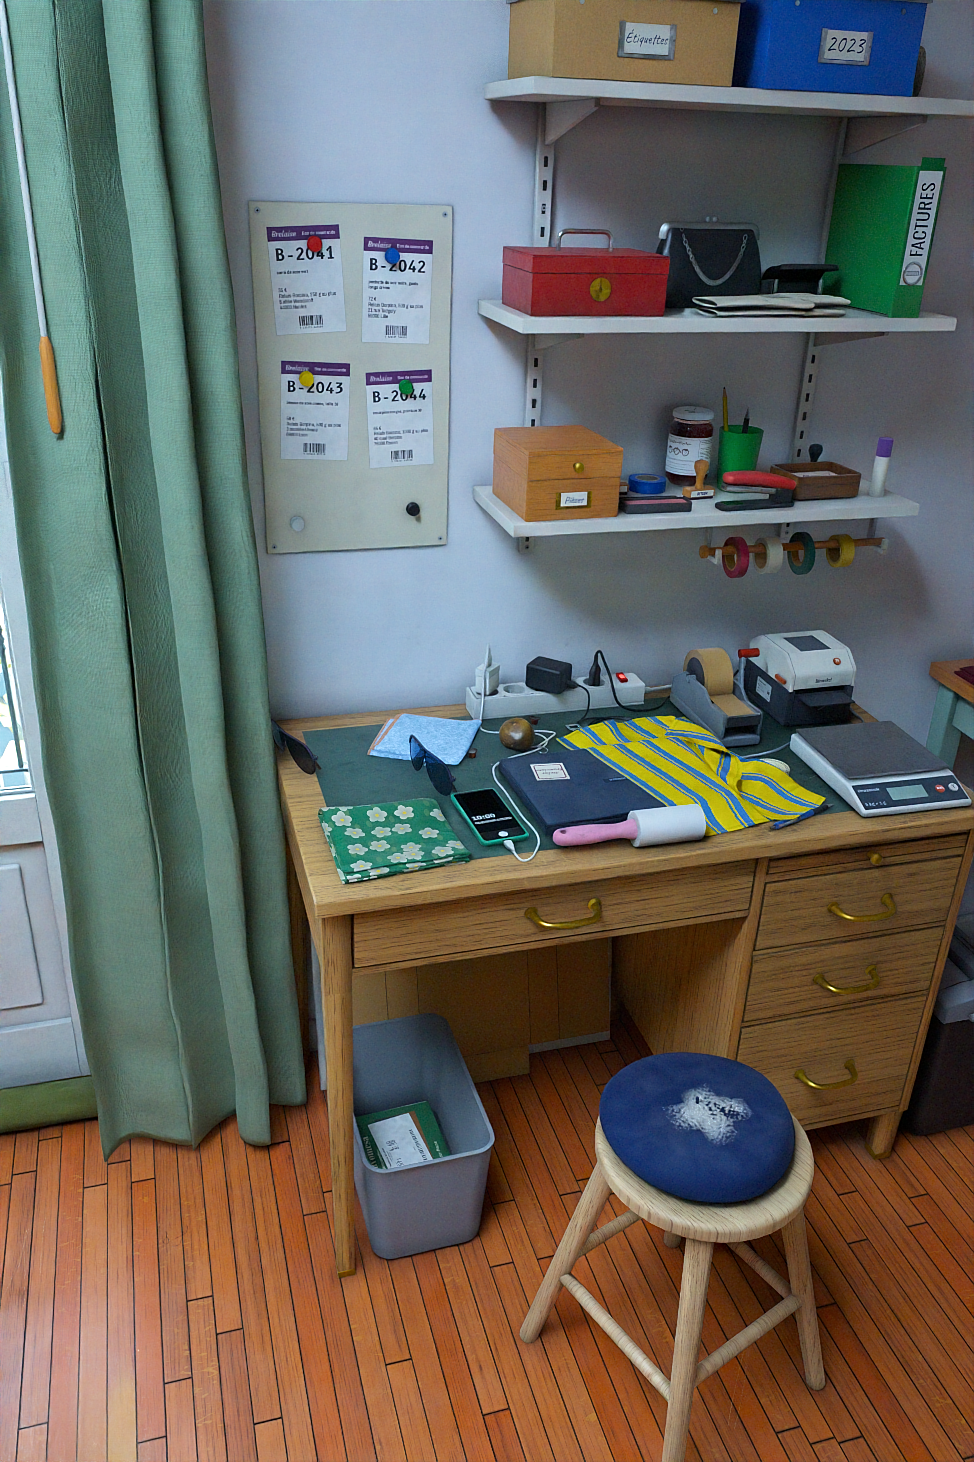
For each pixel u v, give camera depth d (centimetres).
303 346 175.5
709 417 189.5
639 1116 154.7
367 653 201.3
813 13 152.4
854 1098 203.3
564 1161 211.3
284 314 172.7
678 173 180.3
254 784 184.0
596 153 175.6
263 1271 188.6
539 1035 230.2
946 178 192.7
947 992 205.8
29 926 207.9
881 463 191.3
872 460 212.4
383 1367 174.3
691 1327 150.1
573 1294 168.8
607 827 164.4
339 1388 171.2
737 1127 152.7
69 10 129.6
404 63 163.2
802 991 187.6
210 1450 162.4
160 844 178.0
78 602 161.2
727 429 192.1
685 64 150.9
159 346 146.1
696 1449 164.8
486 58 165.8
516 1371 174.5
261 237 167.3
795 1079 196.6
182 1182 204.2
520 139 171.8
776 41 152.6
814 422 205.7
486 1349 177.5
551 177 174.2
